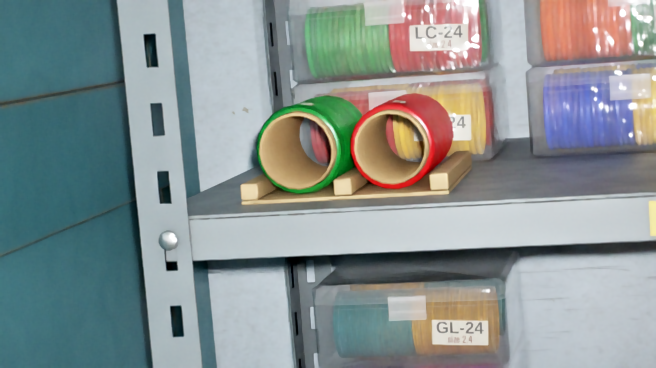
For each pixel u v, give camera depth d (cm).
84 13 124.9
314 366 149.4
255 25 148.2
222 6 148.7
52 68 117.4
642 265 143.2
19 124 107.9
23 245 107.5
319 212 101.1
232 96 149.8
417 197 102.8
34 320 111.4
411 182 105.7
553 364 146.5
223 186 119.8
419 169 104.8
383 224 100.2
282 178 108.5
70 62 121.2
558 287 145.3
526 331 146.6
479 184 107.3
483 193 102.1
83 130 120.1
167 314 104.2
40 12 115.7
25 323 109.8
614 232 96.9
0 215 103.9
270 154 109.4
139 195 103.4
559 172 110.6
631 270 143.5
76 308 119.6
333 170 106.8
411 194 103.8
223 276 152.7
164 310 104.2
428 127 104.9
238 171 150.8
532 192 100.5
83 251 121.8
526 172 112.4
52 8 118.1
